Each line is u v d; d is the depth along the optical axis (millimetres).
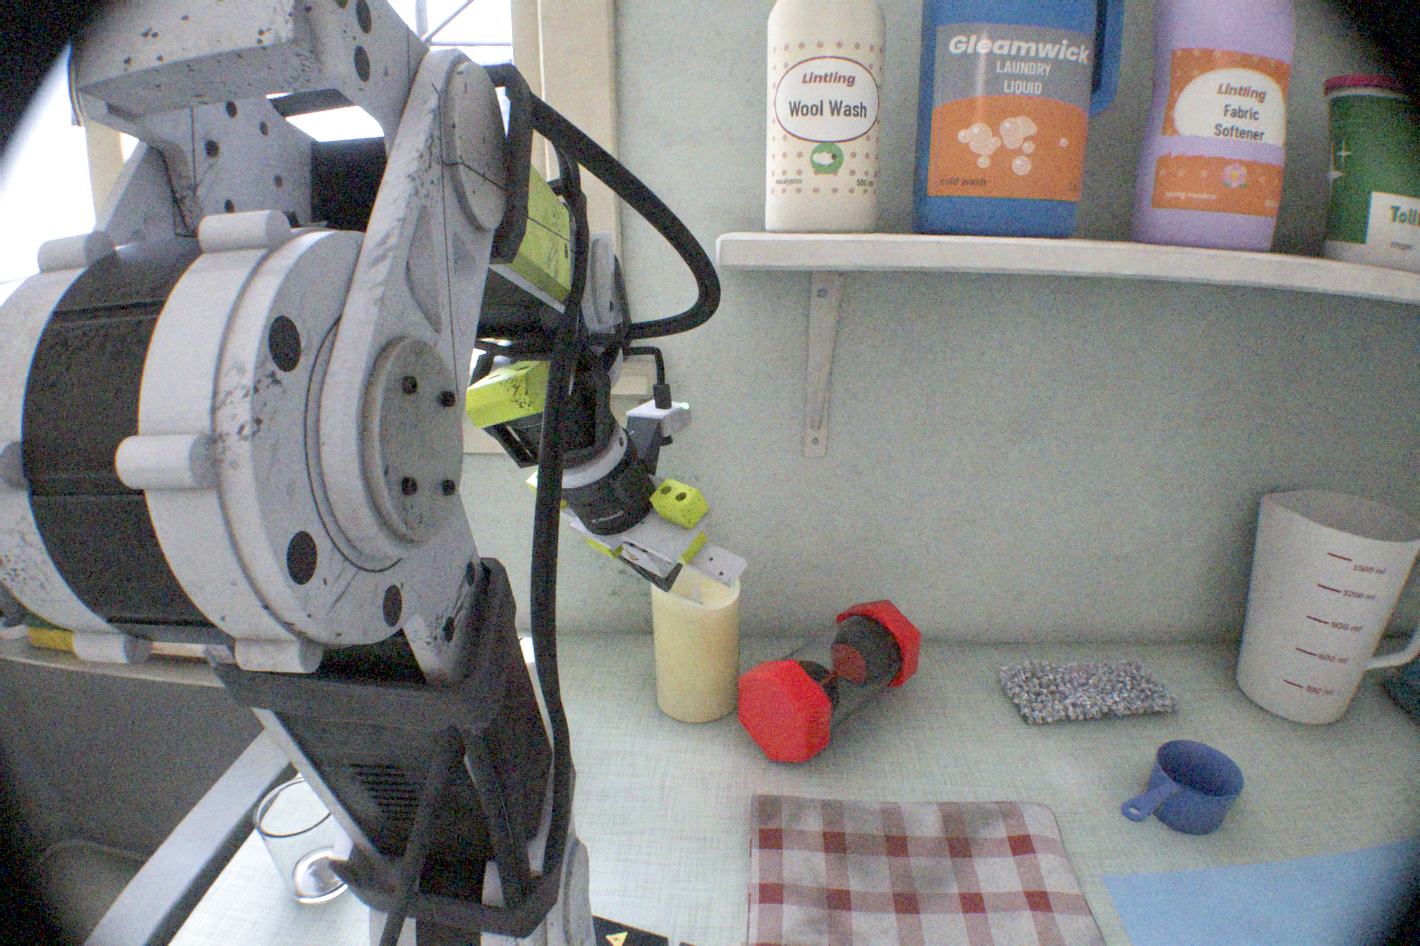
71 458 96
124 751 678
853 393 629
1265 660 585
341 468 115
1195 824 462
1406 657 537
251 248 109
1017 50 400
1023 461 644
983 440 639
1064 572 685
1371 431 611
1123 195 552
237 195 167
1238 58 393
